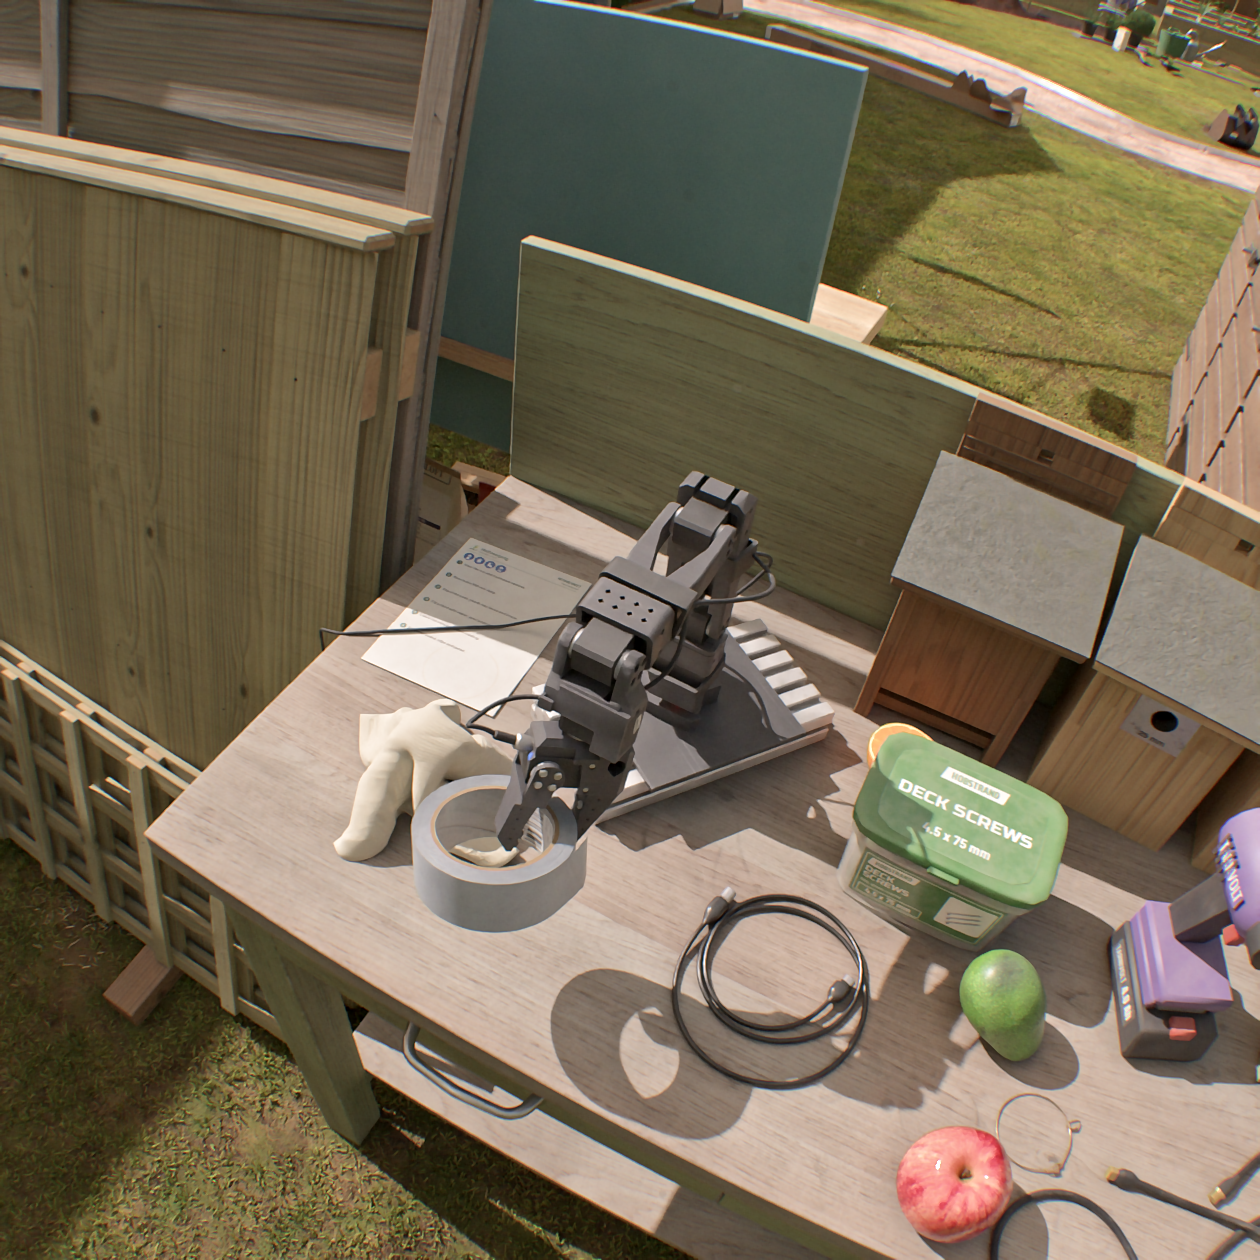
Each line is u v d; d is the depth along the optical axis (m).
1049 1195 0.663
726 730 0.886
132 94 0.962
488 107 1.108
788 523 1.031
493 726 0.922
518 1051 0.718
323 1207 1.362
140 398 1.025
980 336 3.472
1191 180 5.778
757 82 0.949
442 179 0.855
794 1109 0.706
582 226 1.166
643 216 1.120
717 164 1.034
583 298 0.968
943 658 0.886
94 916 1.632
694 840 0.861
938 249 4.015
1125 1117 0.713
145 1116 1.409
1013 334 3.517
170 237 0.908
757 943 0.799
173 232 0.904
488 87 1.089
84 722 1.328
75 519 1.190
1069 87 7.273
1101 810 0.905
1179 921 0.738
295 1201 1.362
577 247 1.189
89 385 1.056
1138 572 0.797
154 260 0.928
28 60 1.002
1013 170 5.094
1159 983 0.717
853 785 0.918
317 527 1.005
